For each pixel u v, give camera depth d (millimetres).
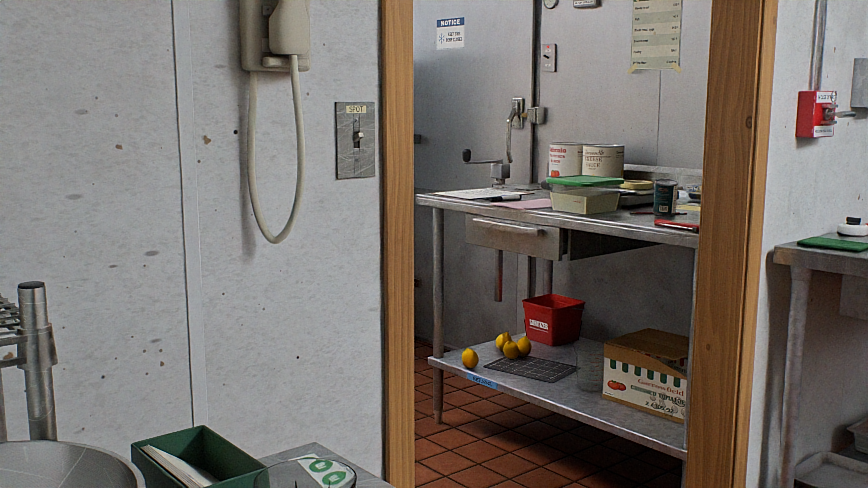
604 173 3207
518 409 3495
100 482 731
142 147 1096
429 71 4185
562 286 3702
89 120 1050
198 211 1157
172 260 1142
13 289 1019
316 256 1288
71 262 1058
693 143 3131
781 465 2204
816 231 2298
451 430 3275
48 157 1025
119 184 1084
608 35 3372
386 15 1297
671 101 3183
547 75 3639
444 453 3066
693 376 2230
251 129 1173
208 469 901
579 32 3481
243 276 1213
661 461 3000
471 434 3239
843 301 2168
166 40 1098
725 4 2041
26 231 1020
